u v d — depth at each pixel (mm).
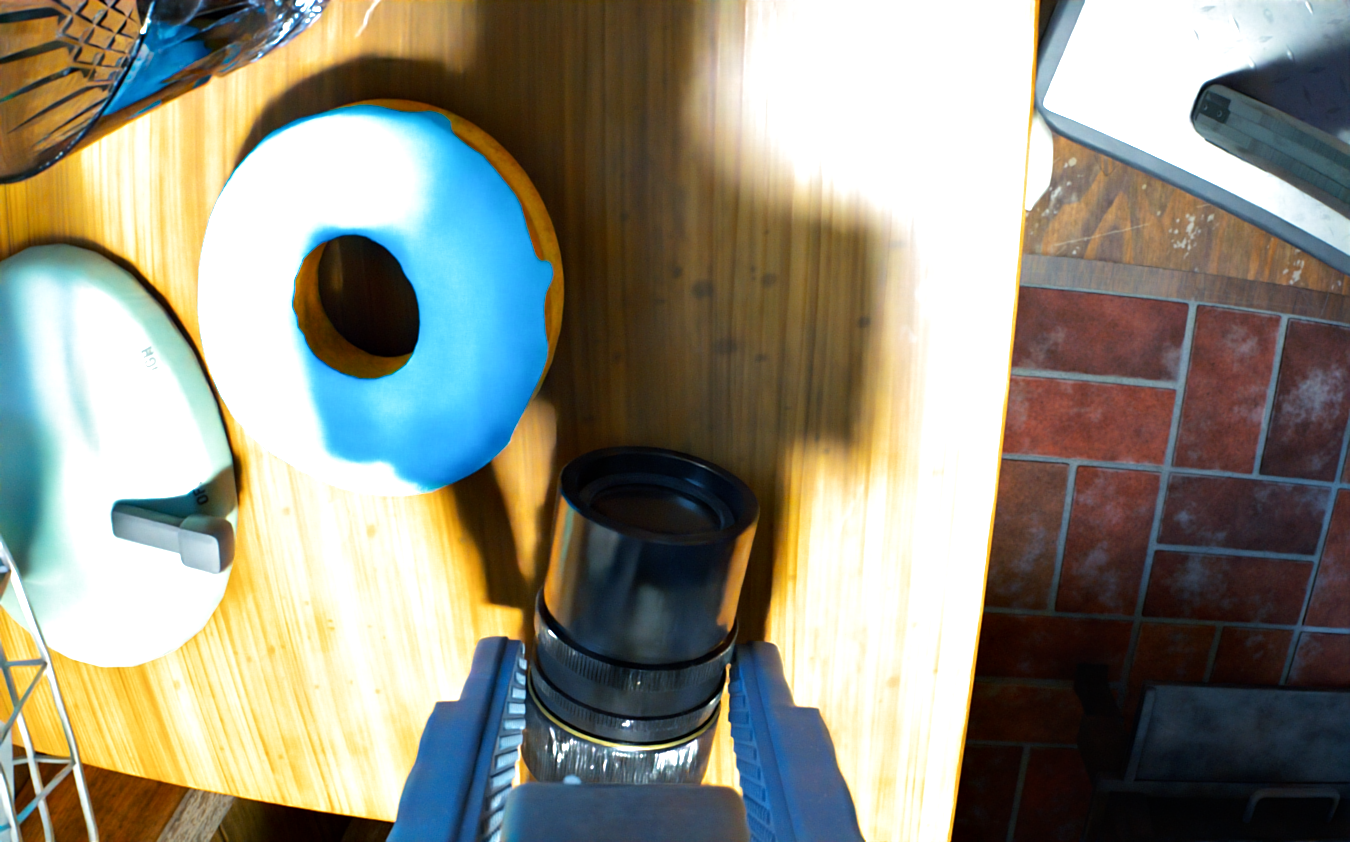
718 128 233
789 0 217
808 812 204
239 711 334
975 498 278
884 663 306
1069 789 1432
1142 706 1068
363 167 206
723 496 270
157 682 331
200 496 272
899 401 266
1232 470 1180
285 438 243
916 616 297
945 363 260
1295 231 857
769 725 237
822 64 224
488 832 204
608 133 235
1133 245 1063
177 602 290
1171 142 829
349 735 335
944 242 245
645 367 265
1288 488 1186
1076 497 1212
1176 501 1206
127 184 239
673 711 264
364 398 243
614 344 262
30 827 527
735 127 233
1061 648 1317
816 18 219
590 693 257
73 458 254
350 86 228
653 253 250
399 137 206
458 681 319
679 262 251
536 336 233
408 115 209
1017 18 215
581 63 226
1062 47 796
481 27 221
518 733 266
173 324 258
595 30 222
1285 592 1256
